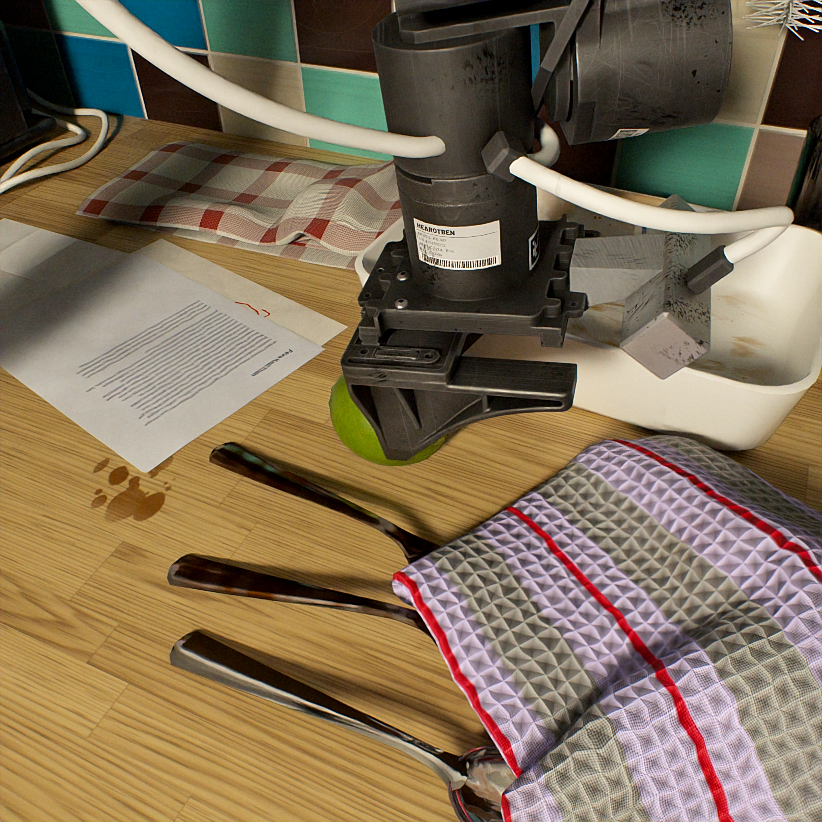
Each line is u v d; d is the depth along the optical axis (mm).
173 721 329
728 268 292
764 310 535
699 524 346
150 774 312
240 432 463
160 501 422
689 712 277
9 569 391
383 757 316
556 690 316
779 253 526
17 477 439
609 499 387
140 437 460
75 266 611
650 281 310
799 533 318
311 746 320
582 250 328
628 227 567
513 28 259
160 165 724
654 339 293
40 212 682
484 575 355
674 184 643
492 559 362
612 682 319
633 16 257
